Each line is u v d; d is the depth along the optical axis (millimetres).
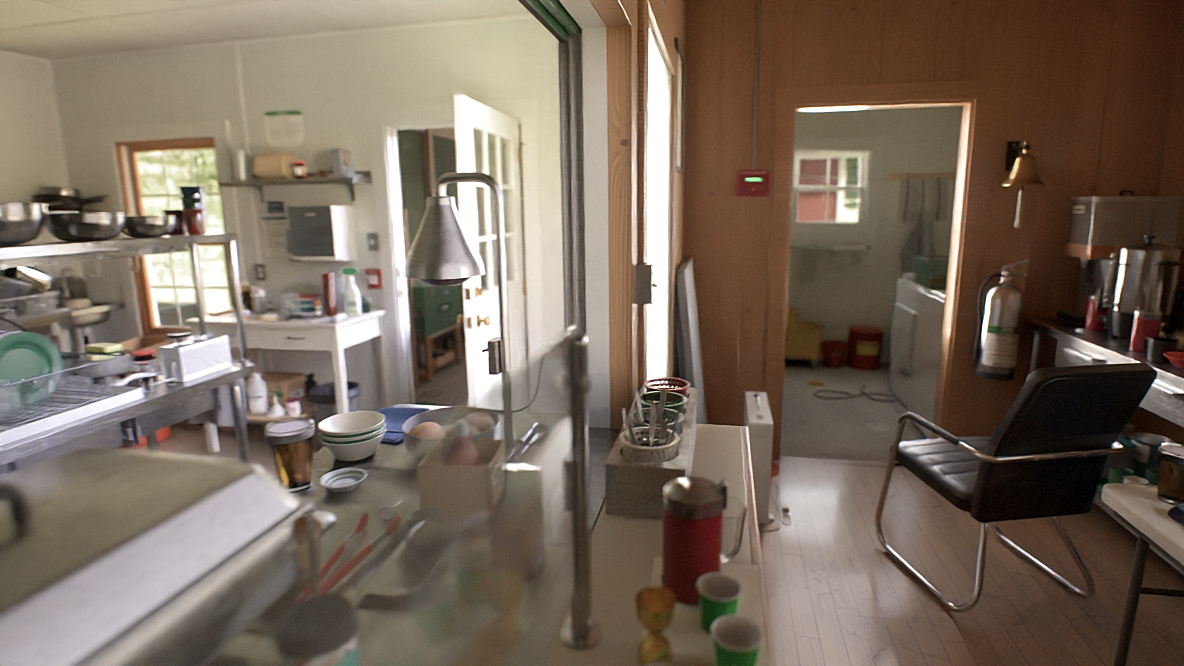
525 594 924
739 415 3640
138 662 542
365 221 3898
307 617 678
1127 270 2597
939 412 3437
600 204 1516
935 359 3755
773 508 3056
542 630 844
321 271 4030
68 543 545
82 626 492
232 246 2395
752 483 1292
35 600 472
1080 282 3070
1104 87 2957
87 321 4189
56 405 1930
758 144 3337
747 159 3363
